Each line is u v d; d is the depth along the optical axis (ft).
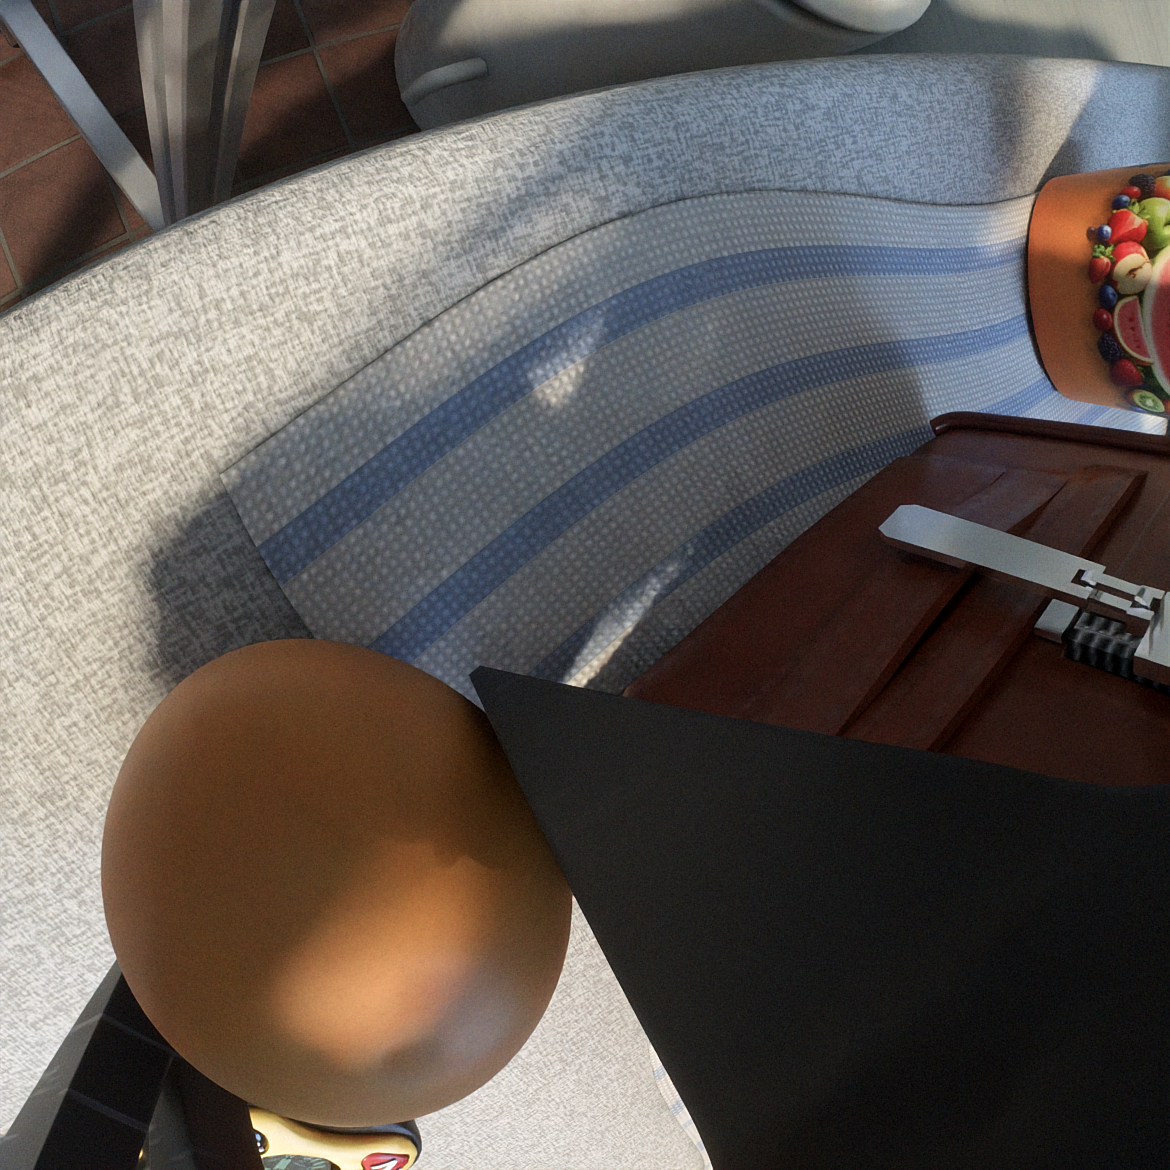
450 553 0.316
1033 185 0.482
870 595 0.294
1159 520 0.264
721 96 0.332
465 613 0.326
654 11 1.512
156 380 0.243
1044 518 0.297
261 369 0.262
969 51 1.832
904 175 0.402
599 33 1.689
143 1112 0.166
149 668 0.265
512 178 0.290
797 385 0.390
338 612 0.296
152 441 0.248
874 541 0.343
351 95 2.675
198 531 0.264
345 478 0.285
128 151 1.977
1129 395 0.463
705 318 0.351
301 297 0.262
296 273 0.259
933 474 0.375
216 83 0.808
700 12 1.453
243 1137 0.192
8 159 2.062
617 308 0.326
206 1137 0.179
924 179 0.413
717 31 1.512
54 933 0.260
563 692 0.183
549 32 1.783
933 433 0.462
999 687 0.244
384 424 0.288
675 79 0.331
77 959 0.267
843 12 1.348
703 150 0.330
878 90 0.378
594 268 0.315
